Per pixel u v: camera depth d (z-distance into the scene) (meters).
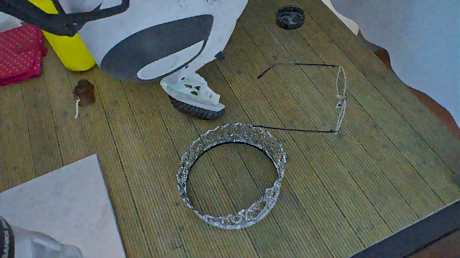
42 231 0.553
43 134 0.672
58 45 0.681
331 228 0.534
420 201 0.545
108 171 0.618
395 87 0.664
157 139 0.645
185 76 0.547
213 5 0.336
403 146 0.597
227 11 0.357
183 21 0.324
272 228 0.541
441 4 0.529
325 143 0.612
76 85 0.732
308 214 0.548
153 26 0.310
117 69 0.328
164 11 0.312
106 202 0.570
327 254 0.515
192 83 0.610
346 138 0.614
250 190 0.577
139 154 0.631
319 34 0.754
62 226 0.554
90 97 0.703
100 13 0.267
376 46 1.814
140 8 0.306
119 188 0.598
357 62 0.704
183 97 0.651
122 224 0.564
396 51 0.666
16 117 0.700
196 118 0.663
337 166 0.588
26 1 0.192
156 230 0.554
